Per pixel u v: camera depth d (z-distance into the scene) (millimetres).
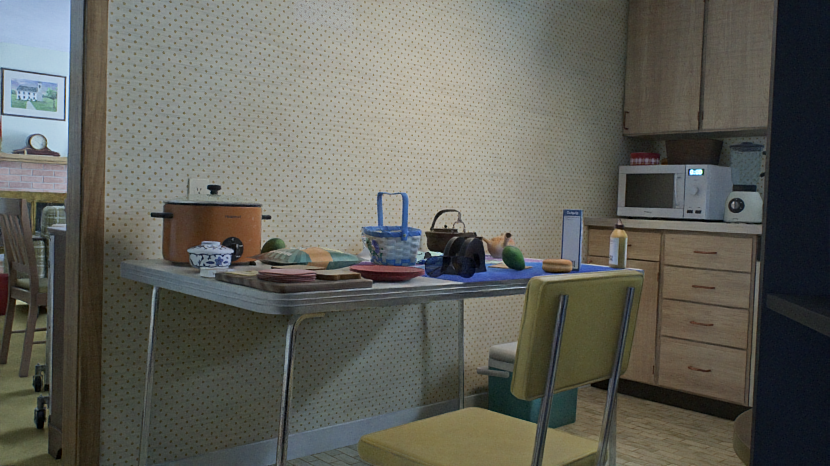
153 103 2267
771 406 768
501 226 3407
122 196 2217
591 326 1379
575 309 1325
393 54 2911
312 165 2677
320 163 2701
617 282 1417
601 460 1490
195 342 2402
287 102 2592
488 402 3205
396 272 1820
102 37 2137
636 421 3312
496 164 3361
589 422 3270
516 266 2283
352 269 1931
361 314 2868
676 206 3681
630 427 3216
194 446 2418
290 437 2656
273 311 1545
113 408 2231
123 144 2211
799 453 764
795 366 762
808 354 759
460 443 1531
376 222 2896
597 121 3889
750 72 3514
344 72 2753
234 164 2464
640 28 3948
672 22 3811
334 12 2708
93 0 2115
